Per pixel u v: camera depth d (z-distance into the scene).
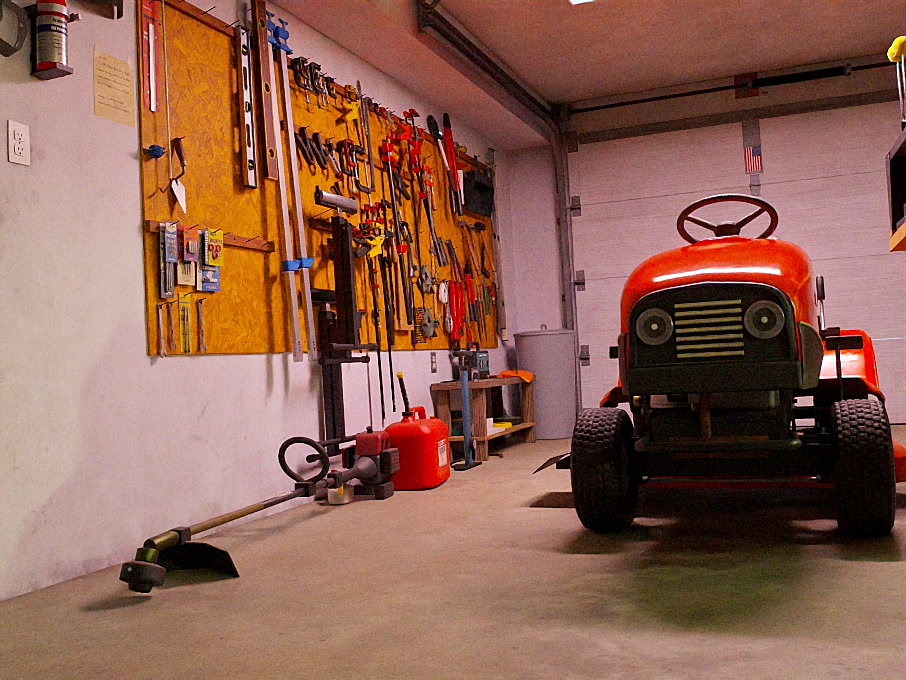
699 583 1.984
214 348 2.989
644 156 5.830
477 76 4.734
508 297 6.074
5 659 1.678
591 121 6.030
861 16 4.679
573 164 6.017
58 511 2.329
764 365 2.166
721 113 5.638
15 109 2.273
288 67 3.535
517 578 2.129
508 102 5.232
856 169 5.324
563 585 2.039
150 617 1.941
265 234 3.321
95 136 2.540
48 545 2.289
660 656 1.524
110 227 2.578
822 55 5.310
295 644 1.704
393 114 4.421
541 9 4.403
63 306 2.392
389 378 4.262
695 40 4.957
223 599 2.070
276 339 3.347
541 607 1.870
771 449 2.114
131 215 2.664
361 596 2.039
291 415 3.432
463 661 1.558
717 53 5.197
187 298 2.865
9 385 2.208
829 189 5.383
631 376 2.294
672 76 5.605
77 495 2.395
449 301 5.021
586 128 6.044
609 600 1.893
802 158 5.446
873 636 1.549
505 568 2.238
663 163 5.781
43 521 2.280
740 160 5.591
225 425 3.037
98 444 2.481
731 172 5.612
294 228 3.404
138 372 2.652
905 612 1.671
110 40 2.617
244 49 3.196
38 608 2.055
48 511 2.297
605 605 1.857
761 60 5.360
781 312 2.157
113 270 2.579
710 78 5.683
